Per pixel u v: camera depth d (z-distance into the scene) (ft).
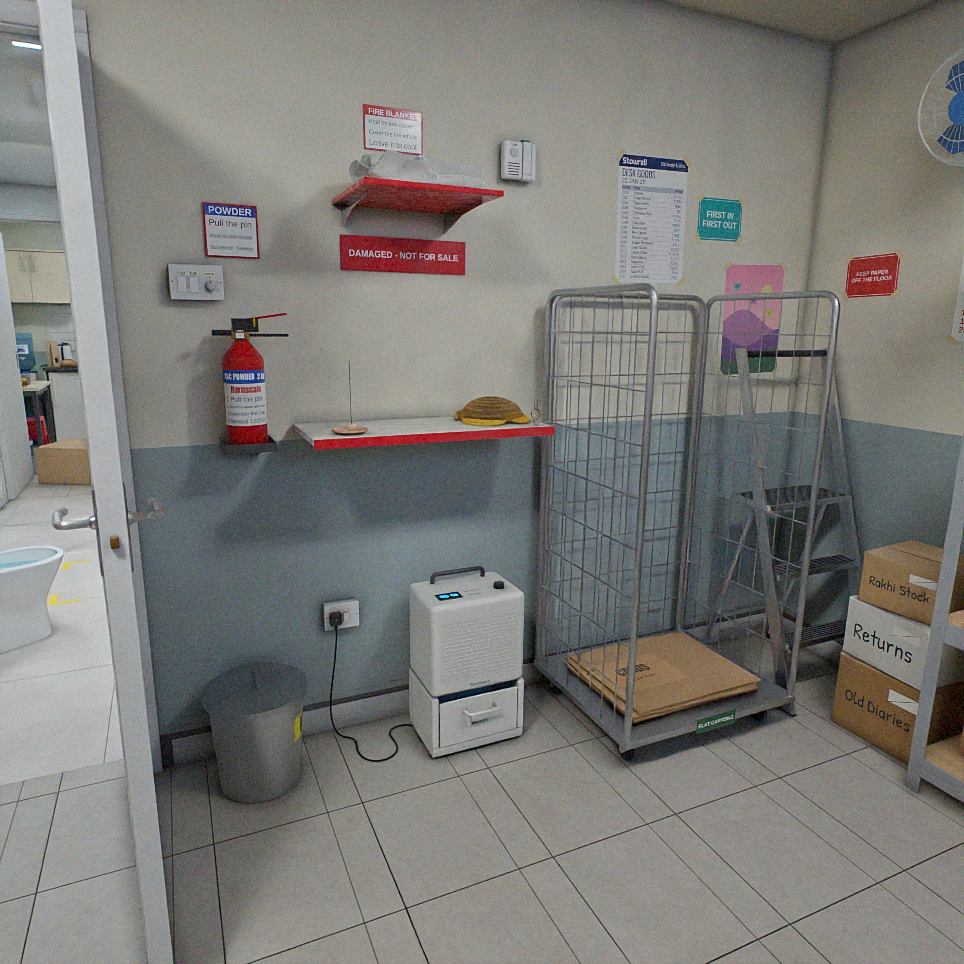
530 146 7.089
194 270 6.072
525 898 5.444
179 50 5.795
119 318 6.013
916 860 5.878
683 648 8.559
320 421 6.919
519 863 5.796
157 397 6.263
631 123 7.672
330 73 6.309
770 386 9.336
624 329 8.185
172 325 6.195
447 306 7.222
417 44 6.569
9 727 7.634
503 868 5.740
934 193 7.645
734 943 5.068
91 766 6.986
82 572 12.312
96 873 5.640
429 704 7.052
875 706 7.428
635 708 7.209
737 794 6.680
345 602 7.344
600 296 7.730
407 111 6.650
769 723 7.880
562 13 7.092
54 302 23.204
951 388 7.646
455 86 6.796
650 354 5.967
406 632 7.807
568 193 7.529
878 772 7.034
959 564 7.076
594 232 7.758
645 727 7.055
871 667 7.449
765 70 8.263
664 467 8.863
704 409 8.942
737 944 5.060
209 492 6.618
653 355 5.966
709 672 7.975
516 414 6.979
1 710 7.962
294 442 6.855
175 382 6.300
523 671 8.577
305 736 7.532
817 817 6.379
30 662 9.078
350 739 7.487
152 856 4.094
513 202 7.289
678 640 8.775
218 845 5.956
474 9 6.721
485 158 7.068
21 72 8.490
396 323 7.035
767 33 8.168
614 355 8.202
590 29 7.251
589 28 7.245
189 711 6.969
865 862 5.850
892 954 4.994
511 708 7.384
